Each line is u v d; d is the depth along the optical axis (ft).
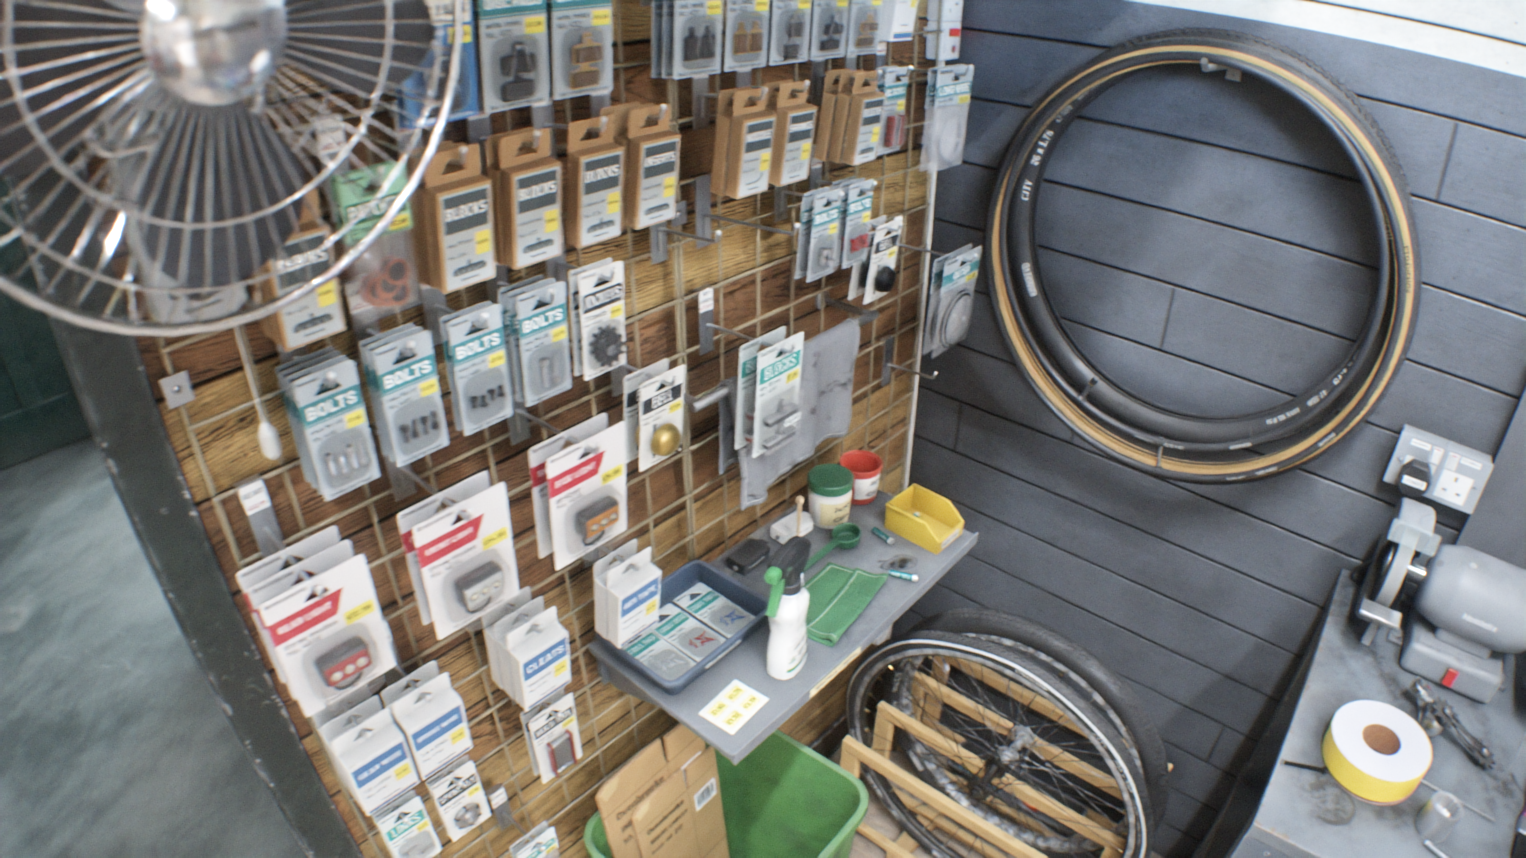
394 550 2.965
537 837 3.610
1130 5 3.833
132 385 2.020
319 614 2.185
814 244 3.656
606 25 2.463
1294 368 3.945
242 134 1.425
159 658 7.220
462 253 2.333
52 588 7.935
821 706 6.318
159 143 1.169
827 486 4.416
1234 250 3.957
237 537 2.460
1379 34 3.100
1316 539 4.149
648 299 3.548
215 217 1.418
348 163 2.244
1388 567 3.403
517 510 3.376
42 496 9.453
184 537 2.264
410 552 2.493
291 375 2.115
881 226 3.976
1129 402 4.482
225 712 2.577
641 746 4.633
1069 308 4.736
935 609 6.384
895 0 3.439
